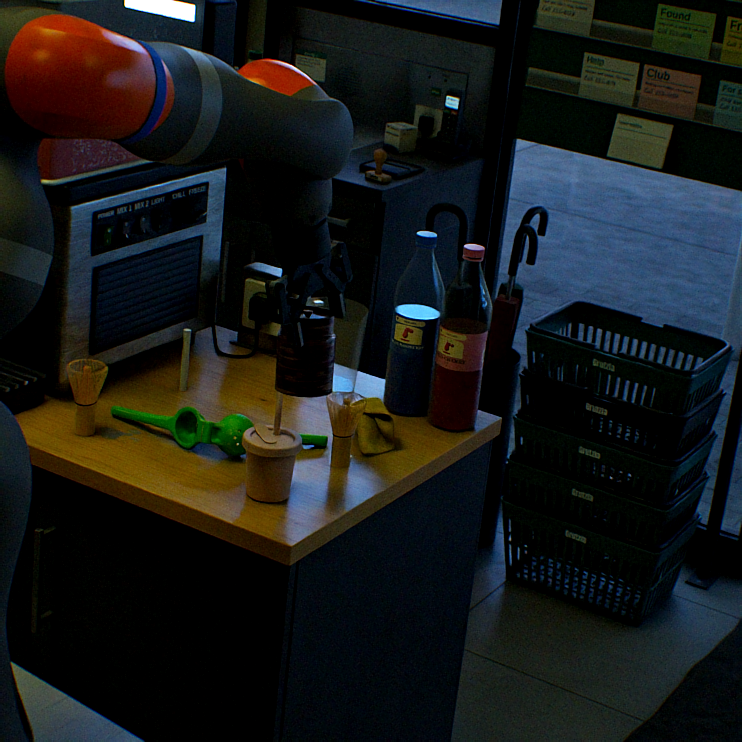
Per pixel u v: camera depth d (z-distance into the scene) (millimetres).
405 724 2698
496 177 4337
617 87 4011
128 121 1744
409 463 2464
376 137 4560
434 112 4370
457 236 4305
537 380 3882
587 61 4035
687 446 3831
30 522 2449
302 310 2265
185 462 2381
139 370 2697
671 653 3854
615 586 3932
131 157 2535
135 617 2384
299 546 2191
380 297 4025
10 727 1833
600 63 4019
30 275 1724
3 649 1825
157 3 2639
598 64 4022
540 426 3909
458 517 2657
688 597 4128
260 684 2288
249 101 1925
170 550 2314
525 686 3646
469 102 4323
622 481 3862
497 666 3713
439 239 4219
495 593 4037
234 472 2367
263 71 2035
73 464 2344
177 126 1846
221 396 2630
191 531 2284
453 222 4263
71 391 2583
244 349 2841
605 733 3503
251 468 2274
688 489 3900
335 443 2411
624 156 4016
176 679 2372
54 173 2390
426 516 2546
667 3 3899
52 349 2508
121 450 2396
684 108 3936
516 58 4131
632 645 3870
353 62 4477
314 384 2220
